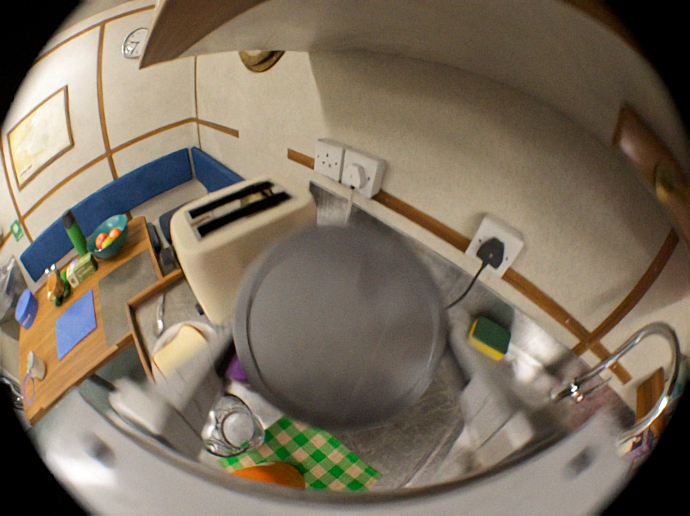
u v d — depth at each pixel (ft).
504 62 0.413
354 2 0.290
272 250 0.286
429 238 1.601
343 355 0.260
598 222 0.681
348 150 1.544
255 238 1.060
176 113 3.421
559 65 0.197
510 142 0.914
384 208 1.753
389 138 1.423
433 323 0.284
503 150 0.966
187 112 3.620
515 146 0.904
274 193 1.267
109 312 1.553
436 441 0.897
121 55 1.439
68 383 0.729
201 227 1.017
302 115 1.816
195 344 1.055
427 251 1.614
